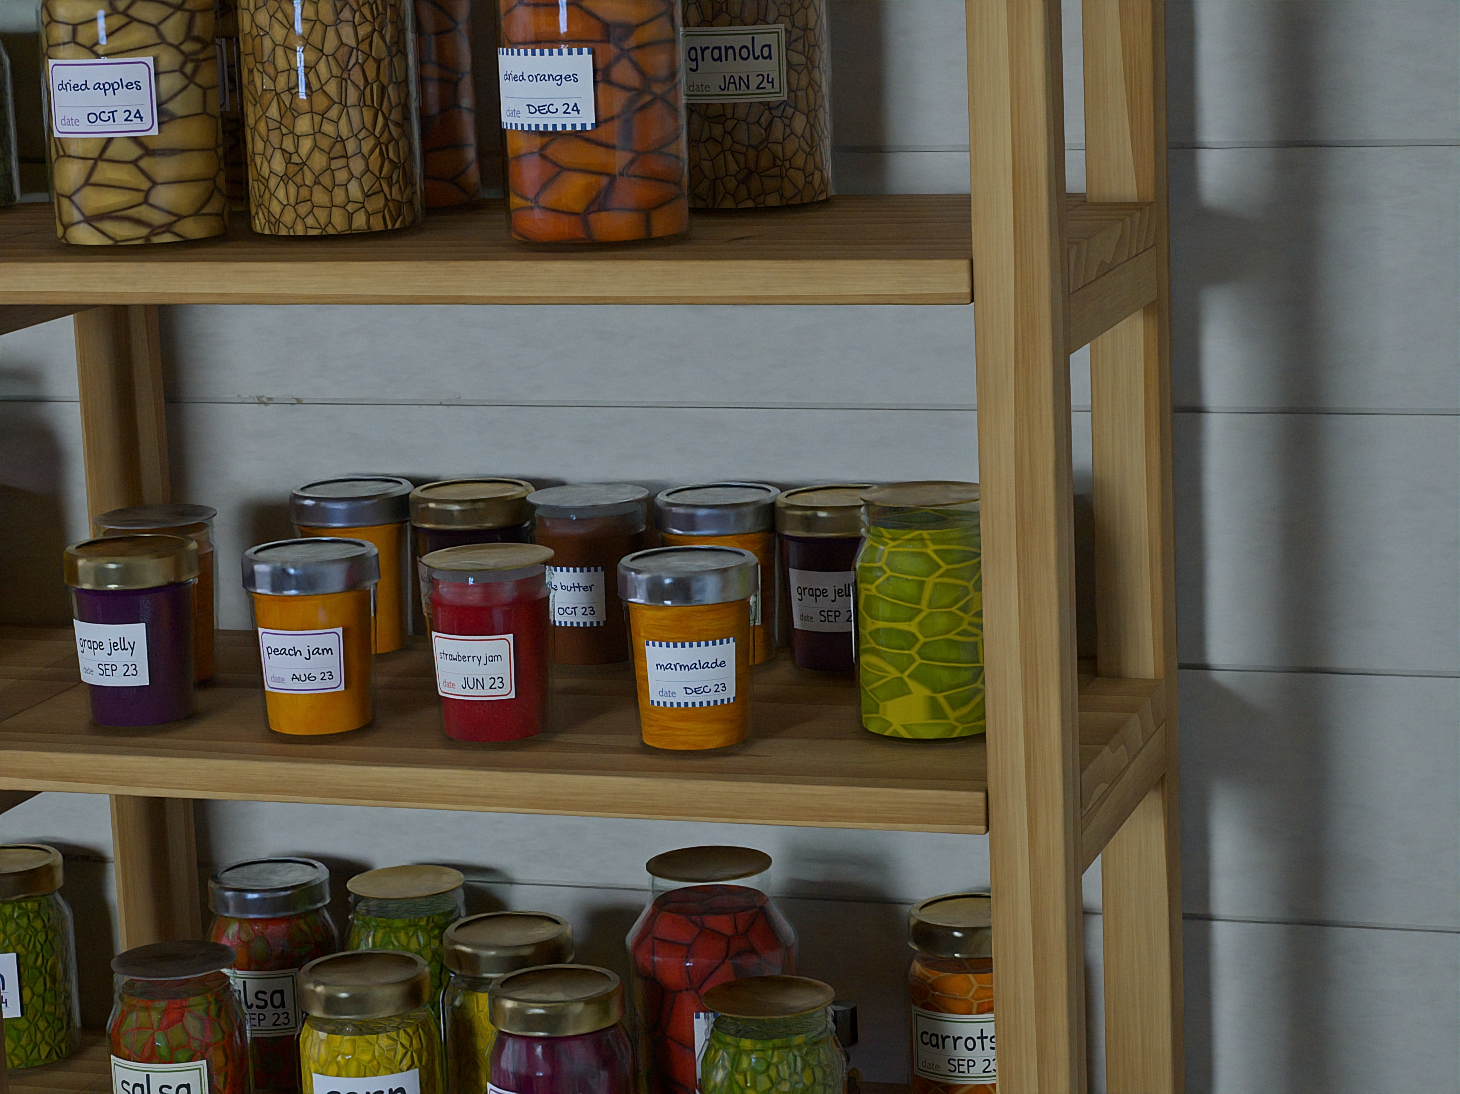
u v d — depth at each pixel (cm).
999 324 175.9
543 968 199.9
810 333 210.3
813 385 210.8
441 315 217.0
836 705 199.4
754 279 179.0
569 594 208.0
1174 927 206.5
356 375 219.5
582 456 216.0
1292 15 198.4
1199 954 210.3
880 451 210.4
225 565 224.6
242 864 223.0
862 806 182.6
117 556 196.8
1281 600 204.9
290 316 220.1
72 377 225.4
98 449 219.9
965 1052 204.8
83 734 200.0
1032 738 179.4
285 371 220.9
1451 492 200.8
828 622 204.2
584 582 207.7
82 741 198.4
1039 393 175.9
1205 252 202.4
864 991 217.1
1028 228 174.5
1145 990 206.2
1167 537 202.3
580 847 221.0
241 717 202.4
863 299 177.5
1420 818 204.8
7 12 221.9
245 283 187.4
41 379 226.0
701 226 194.5
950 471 209.3
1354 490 202.4
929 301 176.5
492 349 216.5
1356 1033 208.4
